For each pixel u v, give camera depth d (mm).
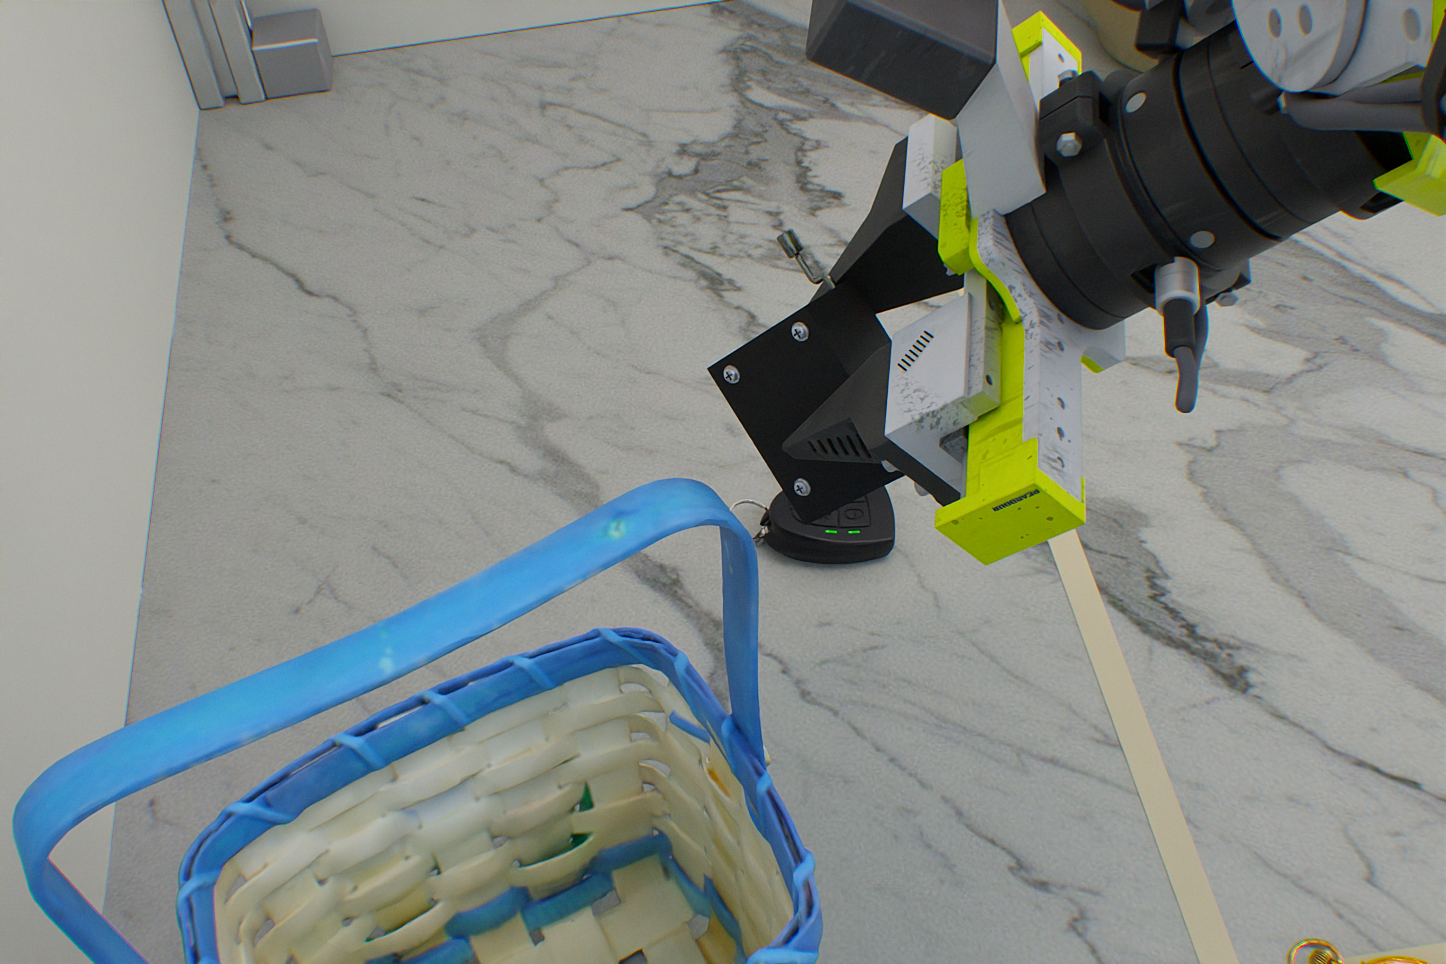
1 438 631
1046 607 729
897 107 984
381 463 819
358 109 1025
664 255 909
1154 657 707
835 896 643
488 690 584
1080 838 652
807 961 497
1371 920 620
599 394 840
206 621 760
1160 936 622
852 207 924
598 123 996
